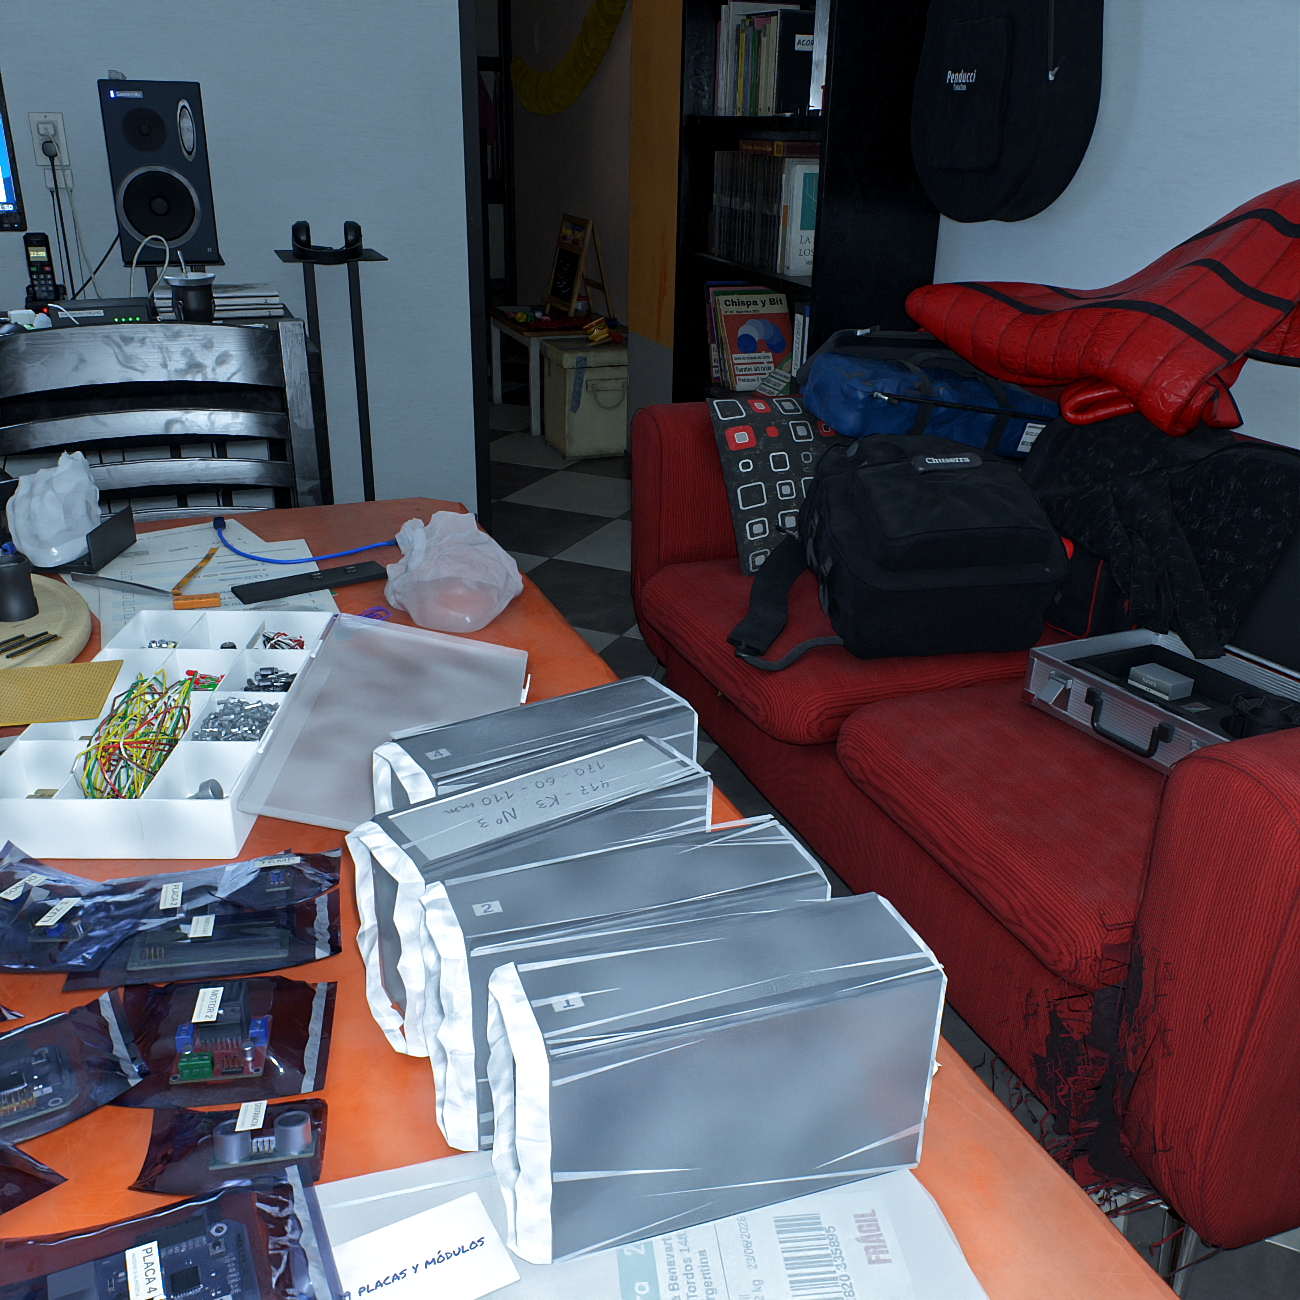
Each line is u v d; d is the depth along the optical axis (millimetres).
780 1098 516
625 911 553
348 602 1203
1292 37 1953
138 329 1590
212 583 1238
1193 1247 1277
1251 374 2108
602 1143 492
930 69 2597
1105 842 1425
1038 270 2588
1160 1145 1215
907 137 2769
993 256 2722
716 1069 497
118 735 844
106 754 788
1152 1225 1448
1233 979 1102
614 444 4619
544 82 5257
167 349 1607
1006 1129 590
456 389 3551
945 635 1885
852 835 1795
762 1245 524
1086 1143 1371
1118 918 1315
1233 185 2095
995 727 1676
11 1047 582
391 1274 505
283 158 3168
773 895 571
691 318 3640
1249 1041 1110
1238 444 1791
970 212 2530
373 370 3448
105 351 1582
